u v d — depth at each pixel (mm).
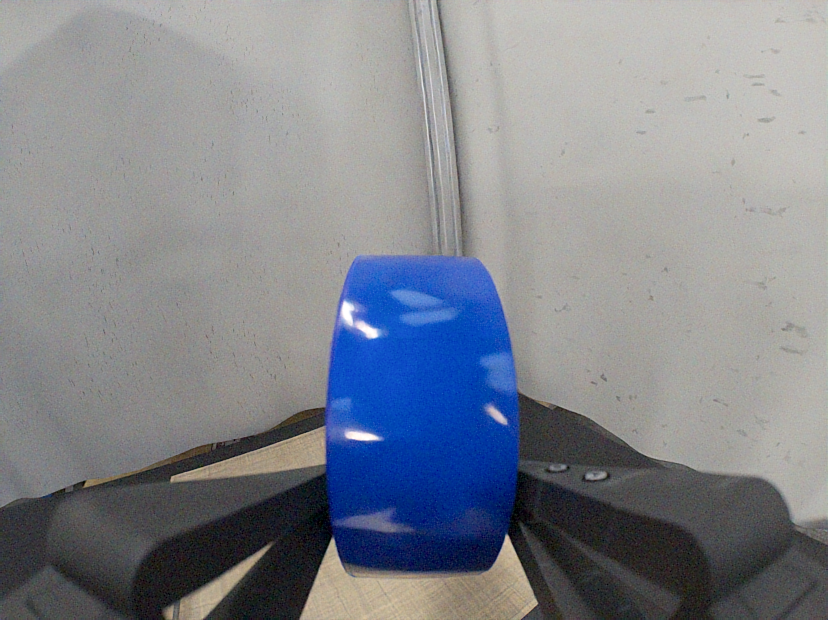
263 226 395
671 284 253
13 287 187
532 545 54
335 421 60
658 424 287
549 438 382
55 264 226
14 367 203
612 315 340
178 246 323
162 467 349
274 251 412
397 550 59
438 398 62
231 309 390
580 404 414
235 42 281
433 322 71
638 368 312
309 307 455
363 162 438
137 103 233
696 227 211
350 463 58
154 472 336
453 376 64
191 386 380
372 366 64
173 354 357
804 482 126
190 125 288
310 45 339
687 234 222
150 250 305
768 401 170
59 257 229
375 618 181
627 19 179
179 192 305
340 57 363
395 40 403
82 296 262
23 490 203
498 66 344
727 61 123
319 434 442
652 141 225
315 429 457
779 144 118
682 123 187
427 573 65
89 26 149
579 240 351
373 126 430
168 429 370
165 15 202
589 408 402
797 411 143
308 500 58
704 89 153
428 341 68
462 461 58
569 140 313
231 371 403
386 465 58
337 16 332
